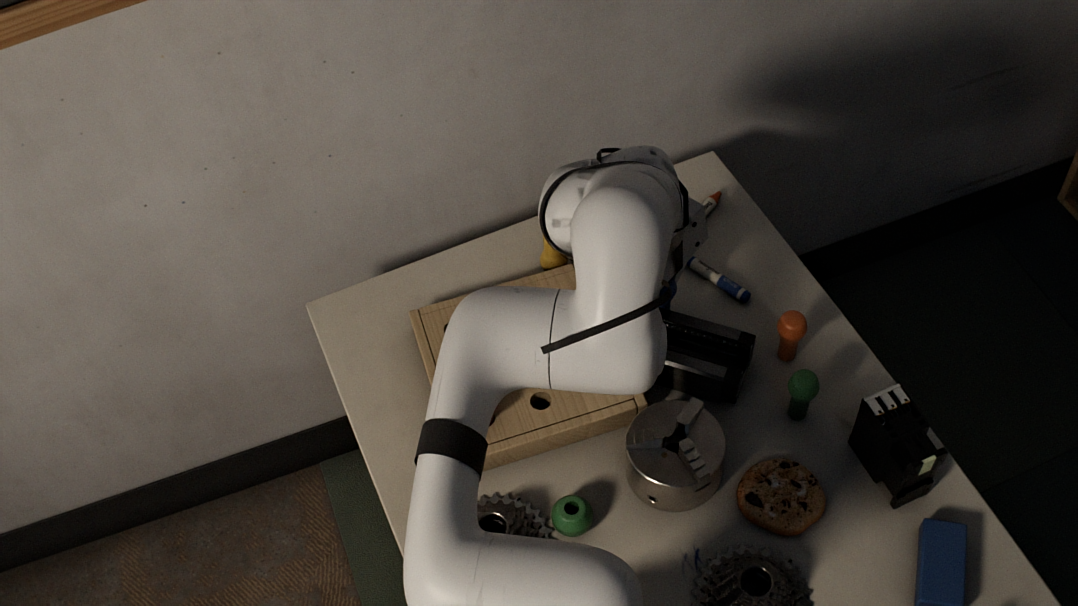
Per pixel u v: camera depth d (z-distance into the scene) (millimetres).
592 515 1026
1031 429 1624
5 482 1448
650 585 1000
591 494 1066
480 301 817
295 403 1560
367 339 1209
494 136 1310
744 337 1115
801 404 1074
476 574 720
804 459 1071
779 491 1035
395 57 1166
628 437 1031
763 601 940
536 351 798
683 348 1144
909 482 997
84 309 1267
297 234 1310
